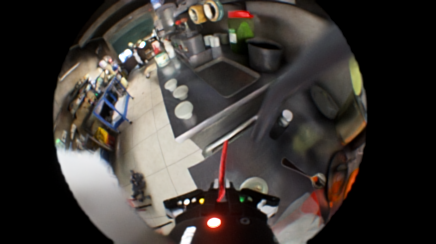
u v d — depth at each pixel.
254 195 0.088
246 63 0.466
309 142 0.201
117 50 2.965
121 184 1.018
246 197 0.100
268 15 0.291
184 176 1.015
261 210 0.063
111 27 1.673
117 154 1.381
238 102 0.346
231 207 0.064
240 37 0.430
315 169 0.151
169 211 0.068
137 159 1.245
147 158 1.226
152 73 2.836
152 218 0.703
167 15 0.519
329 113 0.191
